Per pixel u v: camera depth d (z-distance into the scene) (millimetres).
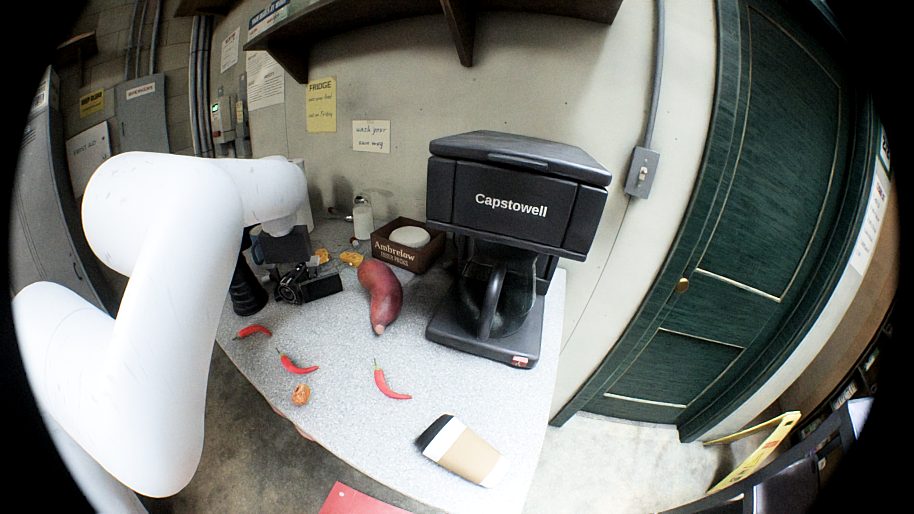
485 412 322
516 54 466
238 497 458
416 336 442
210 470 496
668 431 867
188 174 79
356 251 666
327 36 571
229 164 190
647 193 461
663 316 697
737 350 589
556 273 646
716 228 511
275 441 789
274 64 707
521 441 281
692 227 451
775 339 432
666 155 431
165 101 737
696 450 690
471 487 223
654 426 922
